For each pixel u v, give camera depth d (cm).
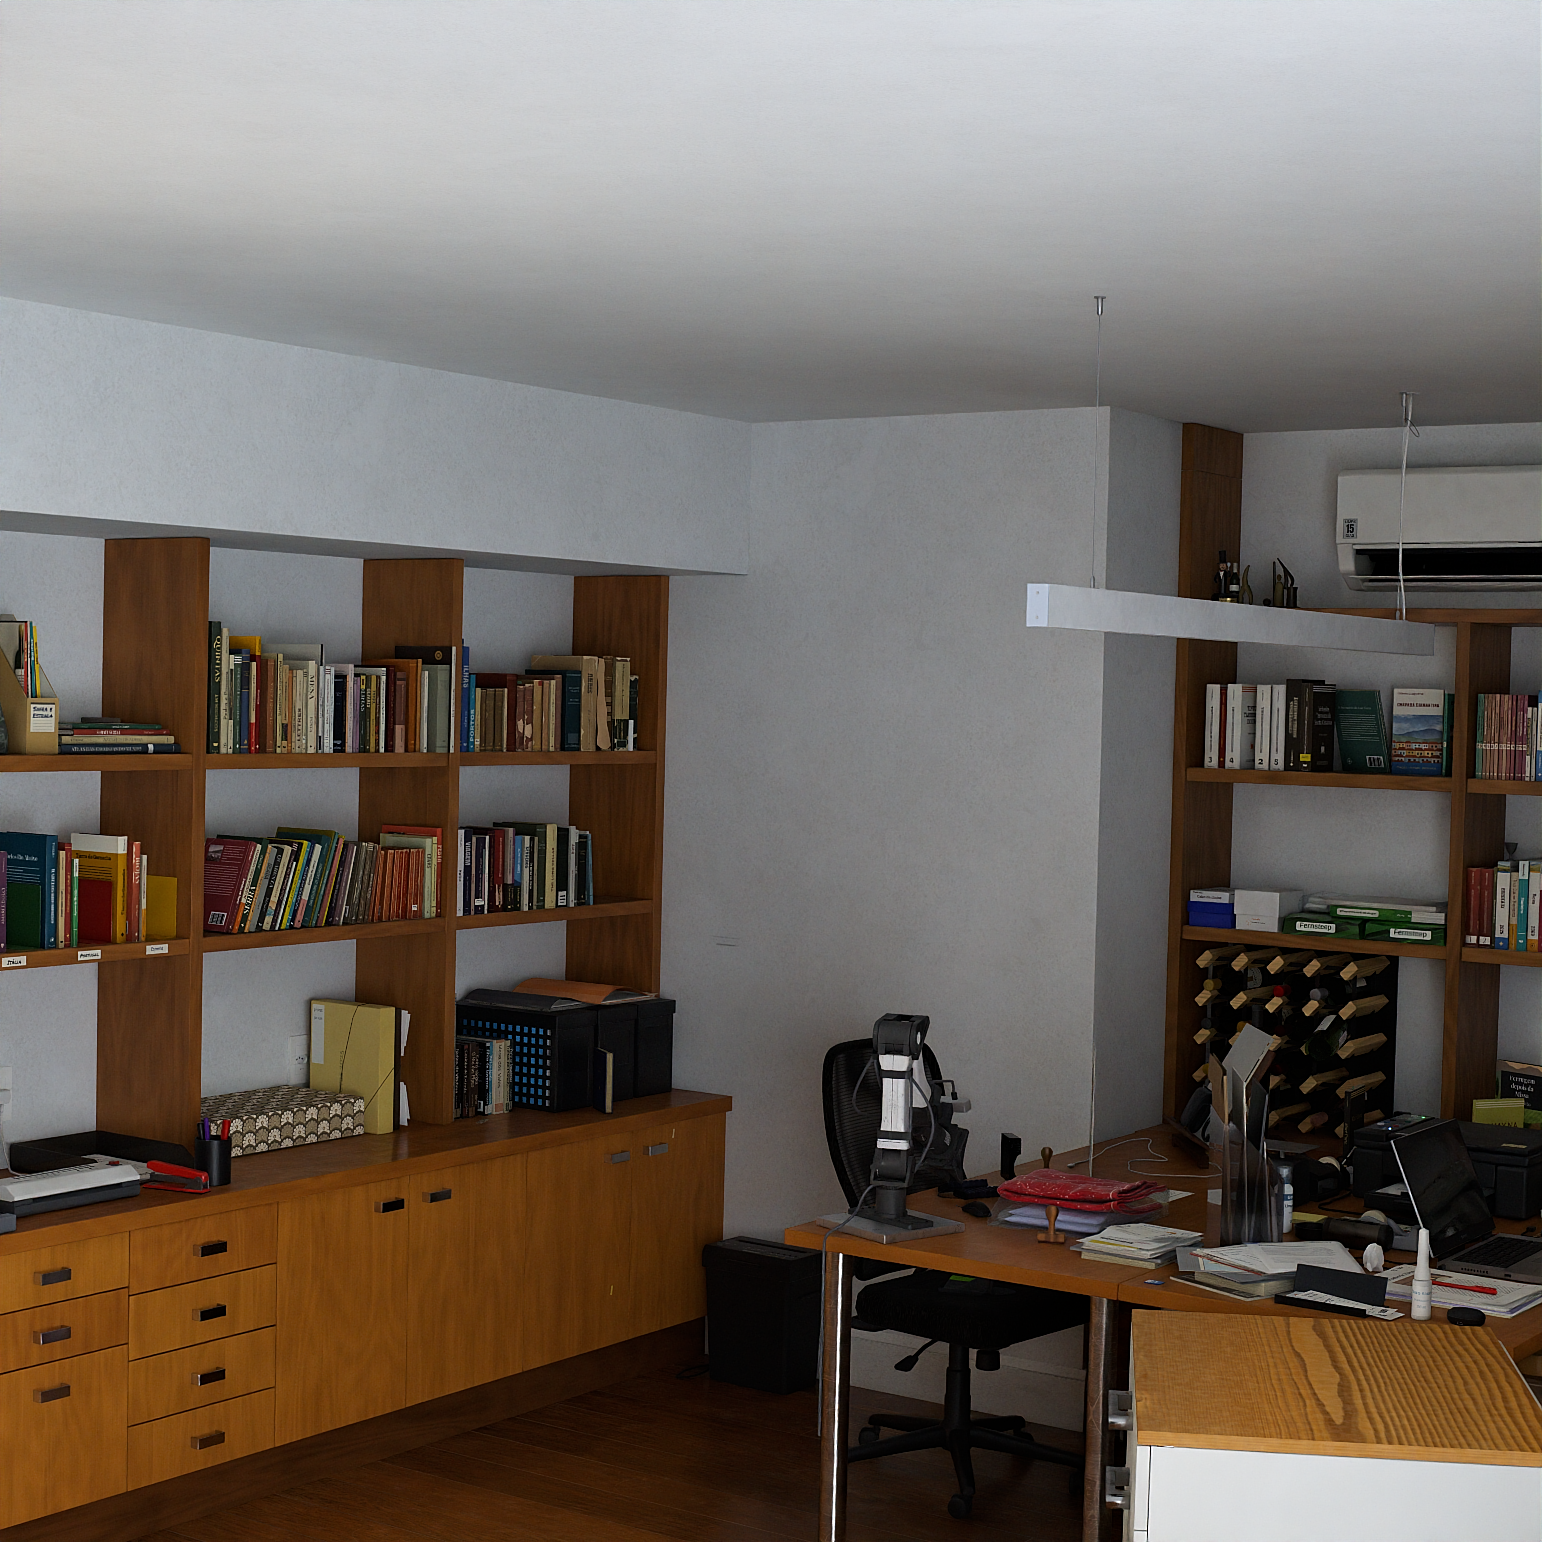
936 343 538.2
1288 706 664.7
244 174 374.7
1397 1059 677.8
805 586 697.5
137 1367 543.2
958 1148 563.3
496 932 716.5
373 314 514.9
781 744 702.6
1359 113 318.8
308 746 611.4
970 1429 606.5
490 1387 645.5
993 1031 666.0
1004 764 663.2
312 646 615.6
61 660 588.8
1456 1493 368.9
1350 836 684.5
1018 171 360.0
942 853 674.1
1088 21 279.0
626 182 374.8
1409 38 282.1
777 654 703.0
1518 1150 556.5
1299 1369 411.2
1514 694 658.7
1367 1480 370.4
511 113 331.1
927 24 282.1
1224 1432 374.4
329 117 335.6
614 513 659.1
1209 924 677.6
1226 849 701.2
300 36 293.5
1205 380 588.1
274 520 562.3
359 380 582.0
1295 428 684.8
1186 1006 684.7
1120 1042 662.3
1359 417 654.6
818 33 287.2
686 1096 710.5
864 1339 688.4
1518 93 305.8
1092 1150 592.5
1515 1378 408.3
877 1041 534.3
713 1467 614.3
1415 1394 397.5
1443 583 657.7
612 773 730.6
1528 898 629.5
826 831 694.7
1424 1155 521.0
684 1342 712.0
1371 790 681.0
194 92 322.6
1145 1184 545.4
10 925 558.3
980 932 667.9
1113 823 654.4
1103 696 647.3
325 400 573.5
